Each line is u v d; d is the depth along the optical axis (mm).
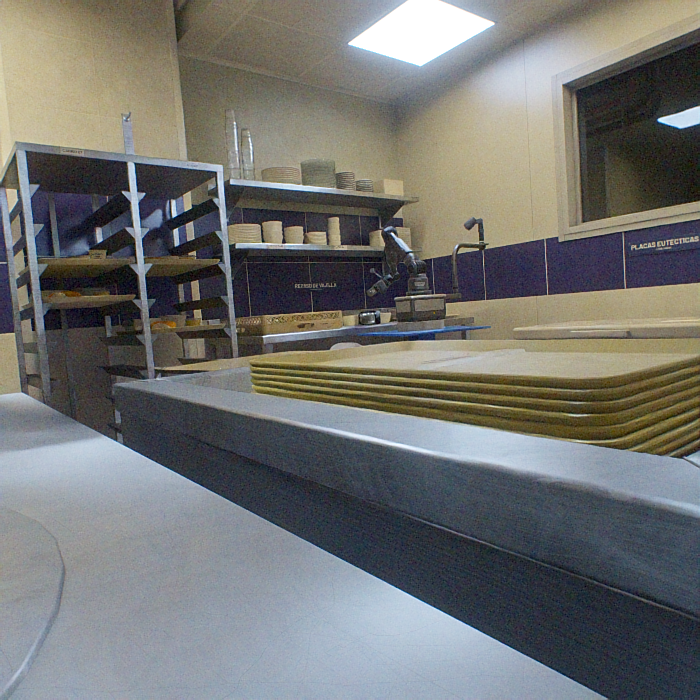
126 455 335
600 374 496
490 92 3371
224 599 152
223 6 2653
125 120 2056
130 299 2091
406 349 951
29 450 371
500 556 268
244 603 149
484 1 2779
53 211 2405
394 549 332
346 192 3390
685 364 440
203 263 2268
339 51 3195
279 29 2904
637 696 220
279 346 3453
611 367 539
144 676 121
